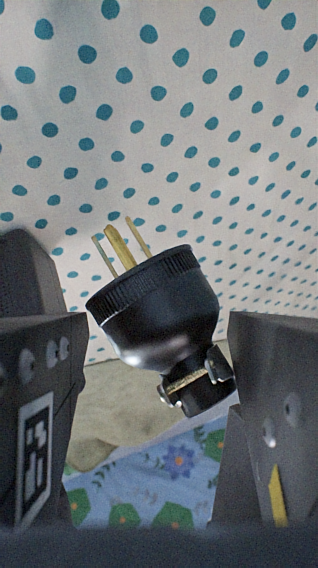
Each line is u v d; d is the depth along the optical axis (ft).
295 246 1.149
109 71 0.575
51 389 0.298
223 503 0.598
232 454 0.559
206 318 0.394
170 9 0.537
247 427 0.358
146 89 0.616
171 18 0.547
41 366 0.273
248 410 0.354
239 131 0.745
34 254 0.709
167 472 2.362
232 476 0.566
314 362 0.204
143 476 2.368
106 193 0.752
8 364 0.213
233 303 1.300
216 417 2.460
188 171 0.780
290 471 0.241
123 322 0.387
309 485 0.211
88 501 2.338
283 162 0.853
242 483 0.548
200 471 2.341
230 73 0.644
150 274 0.381
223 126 0.723
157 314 0.377
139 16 0.531
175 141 0.712
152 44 0.566
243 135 0.756
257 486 0.322
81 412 1.576
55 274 0.776
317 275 1.351
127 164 0.716
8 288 0.667
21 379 0.231
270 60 0.650
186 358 0.402
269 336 0.287
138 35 0.550
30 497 0.245
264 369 0.301
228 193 0.870
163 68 0.599
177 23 0.555
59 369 0.323
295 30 0.623
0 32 0.491
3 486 0.205
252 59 0.637
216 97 0.670
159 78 0.609
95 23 0.520
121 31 0.538
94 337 1.163
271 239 1.075
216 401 0.394
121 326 0.389
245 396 0.367
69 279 0.915
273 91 0.700
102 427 1.752
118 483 2.366
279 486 0.259
